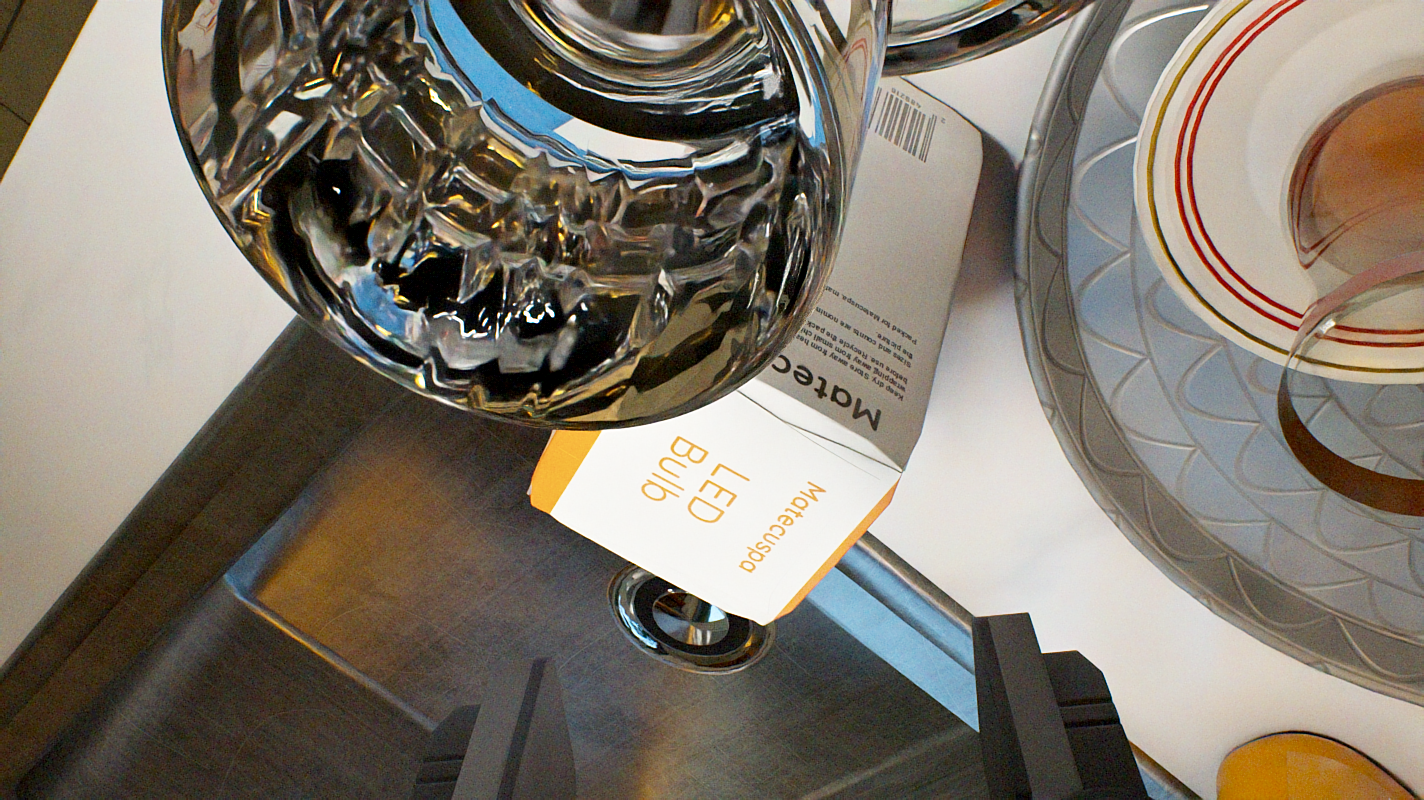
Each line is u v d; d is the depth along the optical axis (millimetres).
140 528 539
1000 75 342
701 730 835
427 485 755
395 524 783
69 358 492
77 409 509
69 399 506
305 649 872
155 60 401
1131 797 144
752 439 273
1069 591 446
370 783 862
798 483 278
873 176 317
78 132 425
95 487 536
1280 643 416
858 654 757
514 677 181
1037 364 373
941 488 432
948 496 433
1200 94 311
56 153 433
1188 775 489
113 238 450
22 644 619
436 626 833
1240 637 441
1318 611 420
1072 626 456
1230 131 322
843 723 798
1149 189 326
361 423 474
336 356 455
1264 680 451
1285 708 456
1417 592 410
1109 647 458
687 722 833
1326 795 440
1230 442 392
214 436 494
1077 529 429
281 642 865
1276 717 460
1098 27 317
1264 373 375
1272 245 338
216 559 542
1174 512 409
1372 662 418
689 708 824
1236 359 375
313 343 452
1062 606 451
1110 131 342
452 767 172
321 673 872
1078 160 349
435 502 762
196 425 498
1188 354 377
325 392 468
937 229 316
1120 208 355
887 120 333
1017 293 360
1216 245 337
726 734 831
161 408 497
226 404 484
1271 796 445
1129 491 401
